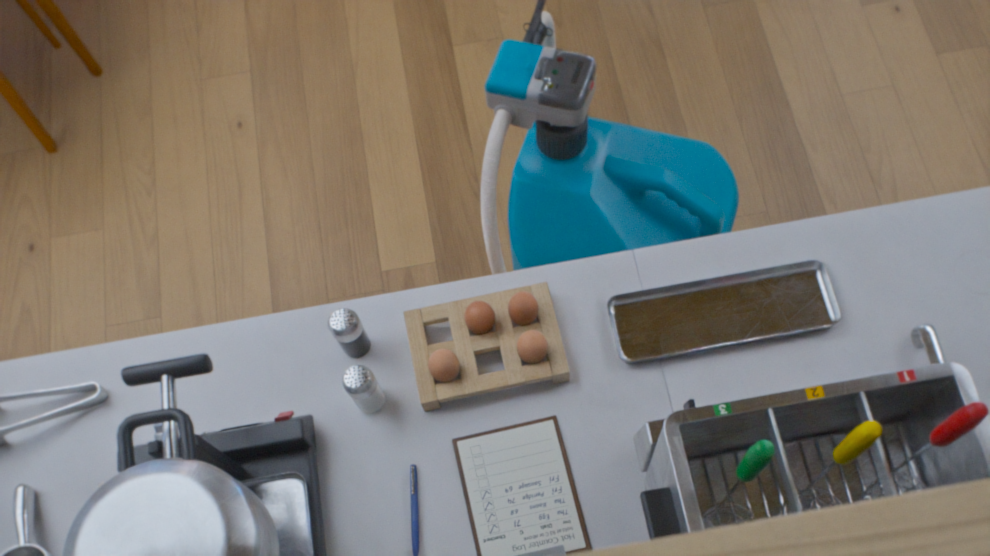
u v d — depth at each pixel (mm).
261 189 2125
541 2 1230
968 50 2158
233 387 1024
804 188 2053
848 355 1000
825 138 2095
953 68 2142
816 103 2129
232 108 2209
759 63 2175
